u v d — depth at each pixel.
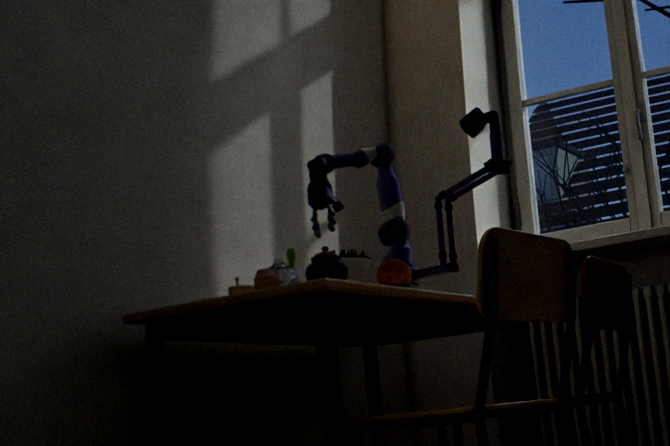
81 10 2.104
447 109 3.497
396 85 3.593
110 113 2.191
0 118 1.798
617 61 3.615
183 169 2.452
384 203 2.627
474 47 3.622
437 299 2.298
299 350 2.825
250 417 2.539
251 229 2.706
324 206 2.413
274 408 2.651
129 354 2.130
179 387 2.286
